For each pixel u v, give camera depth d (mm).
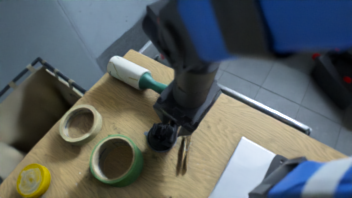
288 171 224
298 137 396
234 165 365
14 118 898
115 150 423
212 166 385
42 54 992
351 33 63
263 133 409
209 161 391
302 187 159
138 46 1781
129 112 469
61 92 1035
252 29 103
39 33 930
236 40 119
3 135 862
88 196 378
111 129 450
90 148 431
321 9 69
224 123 430
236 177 353
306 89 1440
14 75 913
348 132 1232
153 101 478
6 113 849
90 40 1340
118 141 403
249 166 361
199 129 428
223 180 353
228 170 361
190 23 145
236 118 433
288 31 88
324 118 1305
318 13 71
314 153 375
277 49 102
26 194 365
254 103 519
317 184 140
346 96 1227
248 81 1533
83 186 389
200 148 407
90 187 387
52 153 433
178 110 327
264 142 399
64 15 1094
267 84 1498
